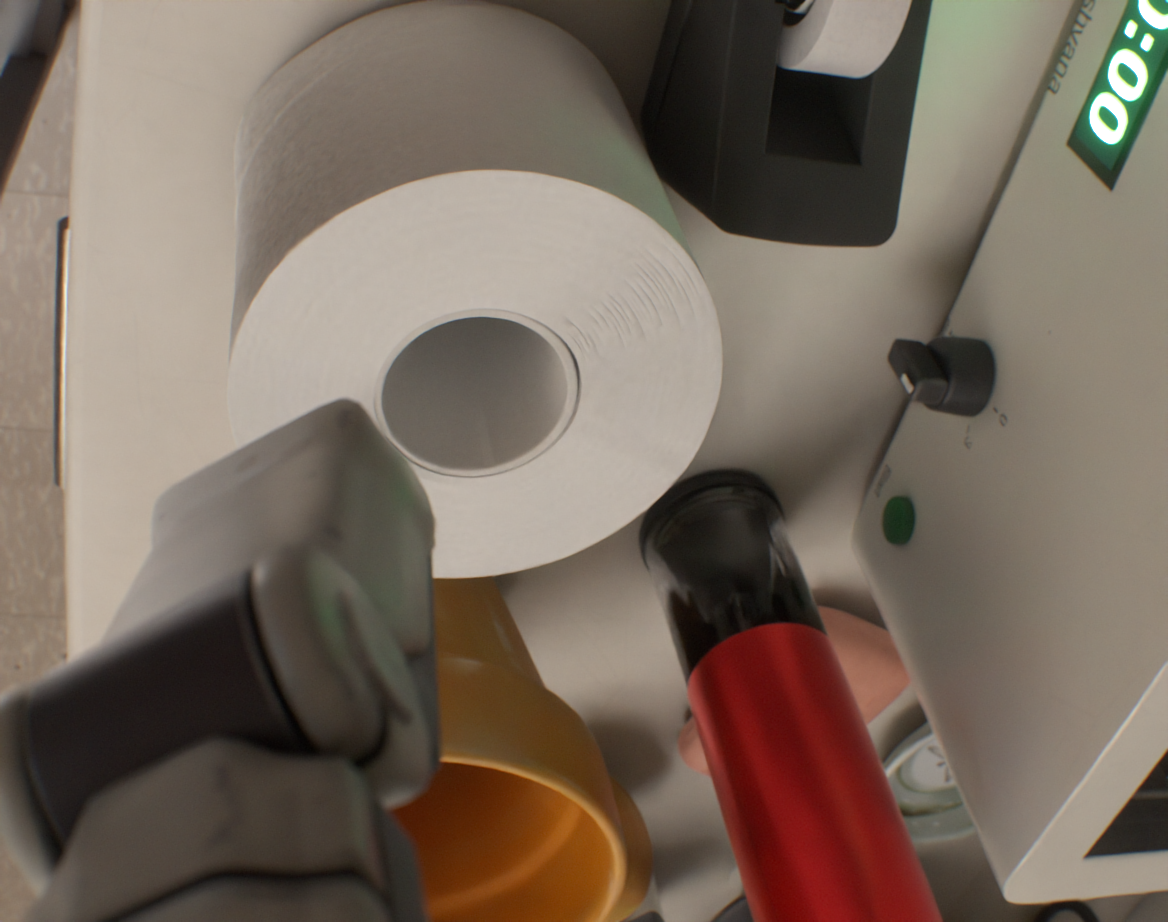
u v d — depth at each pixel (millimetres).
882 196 335
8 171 948
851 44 305
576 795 357
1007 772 371
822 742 378
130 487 427
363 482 80
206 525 74
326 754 51
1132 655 323
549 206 276
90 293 380
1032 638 366
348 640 53
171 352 398
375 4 341
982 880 694
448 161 271
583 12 353
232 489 82
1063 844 356
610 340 301
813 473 476
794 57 317
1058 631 355
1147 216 329
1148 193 329
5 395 1436
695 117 331
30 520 1553
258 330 282
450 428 328
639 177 300
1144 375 327
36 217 1307
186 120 352
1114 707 328
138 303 385
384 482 83
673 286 295
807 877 348
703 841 616
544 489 325
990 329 399
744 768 382
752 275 418
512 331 352
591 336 299
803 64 315
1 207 1292
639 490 331
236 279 308
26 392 1439
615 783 546
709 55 323
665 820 599
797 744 378
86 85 339
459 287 285
